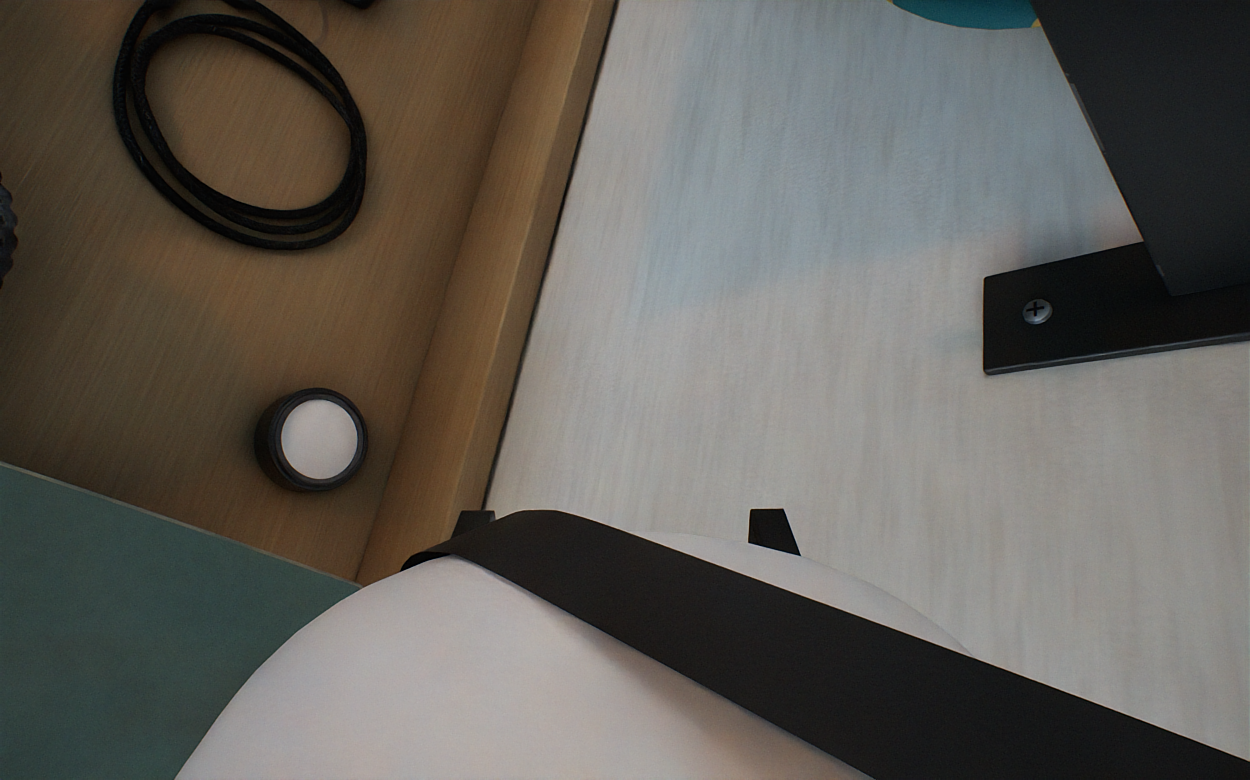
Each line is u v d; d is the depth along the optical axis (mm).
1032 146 239
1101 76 135
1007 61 259
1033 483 199
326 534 377
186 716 220
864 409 244
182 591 224
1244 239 166
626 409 325
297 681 54
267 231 372
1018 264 227
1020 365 209
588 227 407
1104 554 181
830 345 263
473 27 491
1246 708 155
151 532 220
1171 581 171
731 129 353
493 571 58
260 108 383
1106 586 179
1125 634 173
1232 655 159
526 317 398
